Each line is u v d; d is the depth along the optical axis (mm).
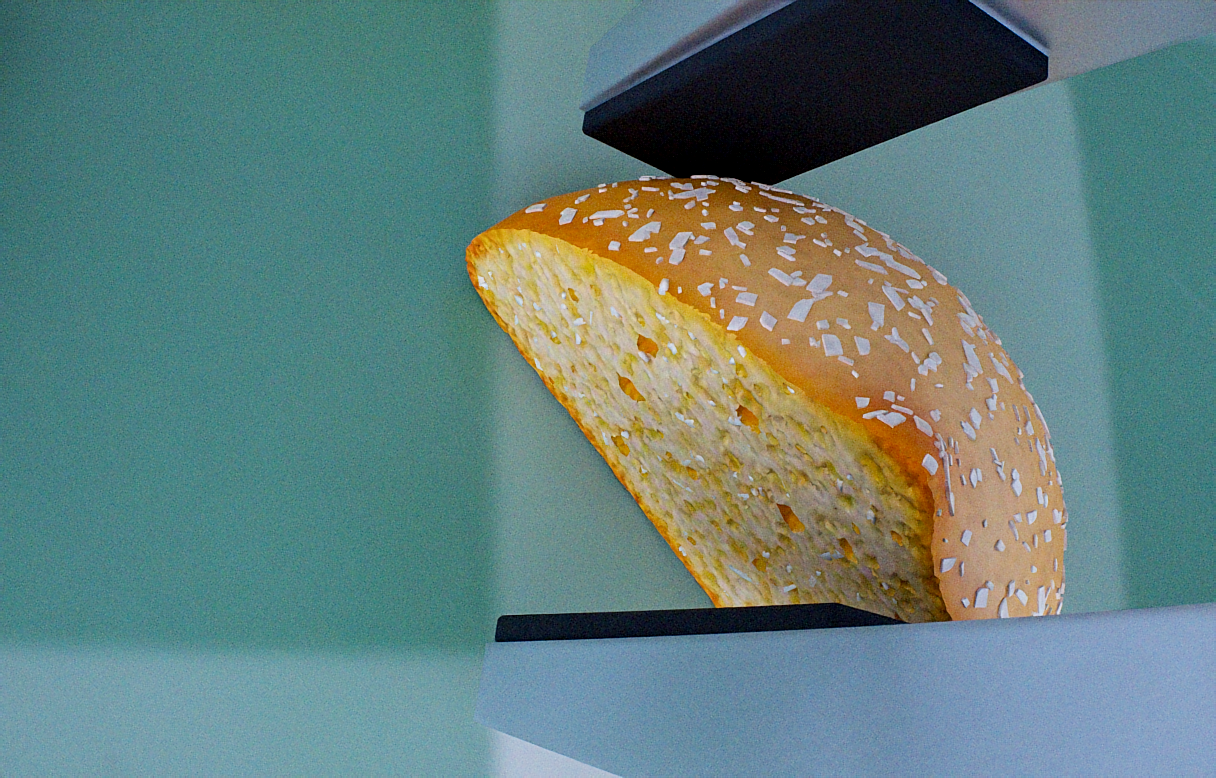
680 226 88
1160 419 125
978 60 83
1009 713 51
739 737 65
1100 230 128
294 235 106
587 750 76
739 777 64
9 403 97
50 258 100
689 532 103
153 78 105
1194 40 138
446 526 104
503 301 105
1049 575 87
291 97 108
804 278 84
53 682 93
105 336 100
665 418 94
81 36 104
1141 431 124
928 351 83
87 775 92
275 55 109
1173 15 78
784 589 95
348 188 108
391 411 105
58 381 98
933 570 77
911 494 74
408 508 103
